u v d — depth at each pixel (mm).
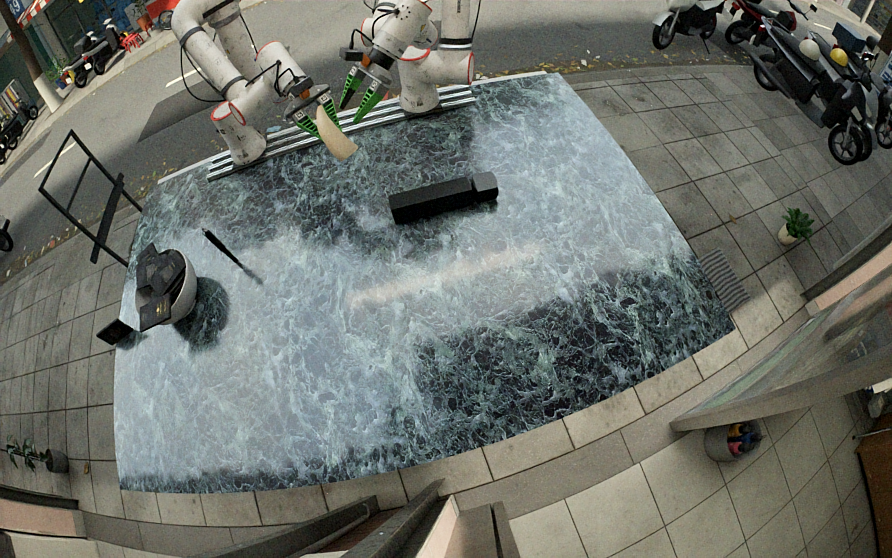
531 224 988
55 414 1159
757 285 1831
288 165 1128
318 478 628
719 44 3936
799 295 1775
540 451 1419
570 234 970
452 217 1001
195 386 714
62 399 1245
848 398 1346
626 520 1211
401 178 1082
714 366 1585
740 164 2407
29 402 1111
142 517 996
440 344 808
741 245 1990
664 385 1557
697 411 1321
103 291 1772
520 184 1066
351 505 1039
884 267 1095
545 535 1202
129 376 697
